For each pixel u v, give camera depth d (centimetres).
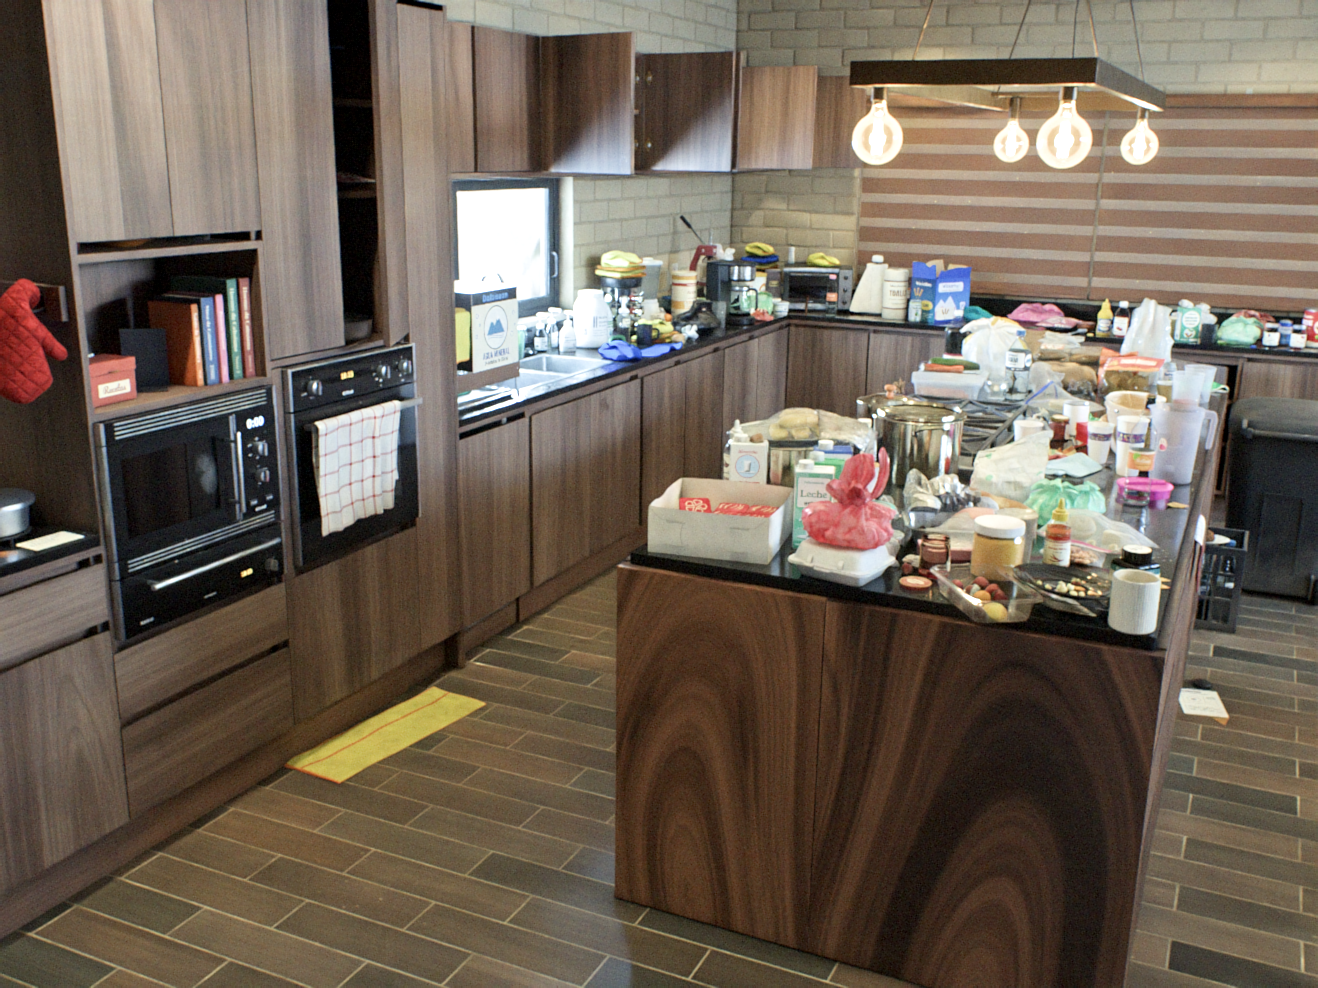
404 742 405.2
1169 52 678.4
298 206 355.3
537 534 501.4
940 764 277.3
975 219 735.2
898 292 720.5
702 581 291.6
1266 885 335.6
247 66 331.5
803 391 743.9
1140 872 279.1
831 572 280.3
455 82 459.8
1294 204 665.7
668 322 687.8
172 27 308.0
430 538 434.6
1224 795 382.2
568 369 574.1
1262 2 655.1
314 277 364.9
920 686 275.0
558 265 629.8
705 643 295.2
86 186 291.6
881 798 285.3
